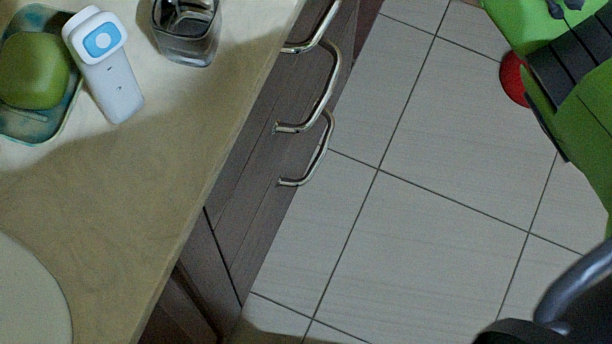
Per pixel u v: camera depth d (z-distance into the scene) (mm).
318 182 1603
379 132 1634
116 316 665
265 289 1540
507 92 1650
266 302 1533
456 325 1522
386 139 1629
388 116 1644
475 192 1599
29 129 706
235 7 749
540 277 1550
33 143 684
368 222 1580
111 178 700
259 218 1216
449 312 1530
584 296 197
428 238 1572
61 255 680
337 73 1052
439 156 1620
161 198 695
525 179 1608
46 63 679
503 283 1546
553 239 1572
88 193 696
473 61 1682
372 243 1568
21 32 694
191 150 708
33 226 687
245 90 725
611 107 372
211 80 727
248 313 1527
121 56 621
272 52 739
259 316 1525
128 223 688
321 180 1604
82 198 694
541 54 515
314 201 1591
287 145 1193
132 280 674
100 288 672
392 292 1540
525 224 1581
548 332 174
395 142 1628
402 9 1715
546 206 1592
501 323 193
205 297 1054
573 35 507
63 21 729
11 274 652
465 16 1713
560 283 184
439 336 1516
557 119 474
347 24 1274
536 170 1613
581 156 407
